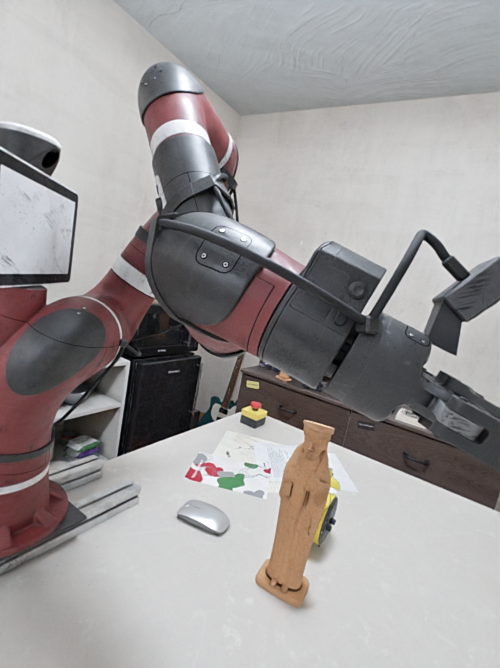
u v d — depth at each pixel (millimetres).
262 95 2326
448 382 242
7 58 1432
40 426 537
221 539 702
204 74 2208
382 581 672
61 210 580
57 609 508
